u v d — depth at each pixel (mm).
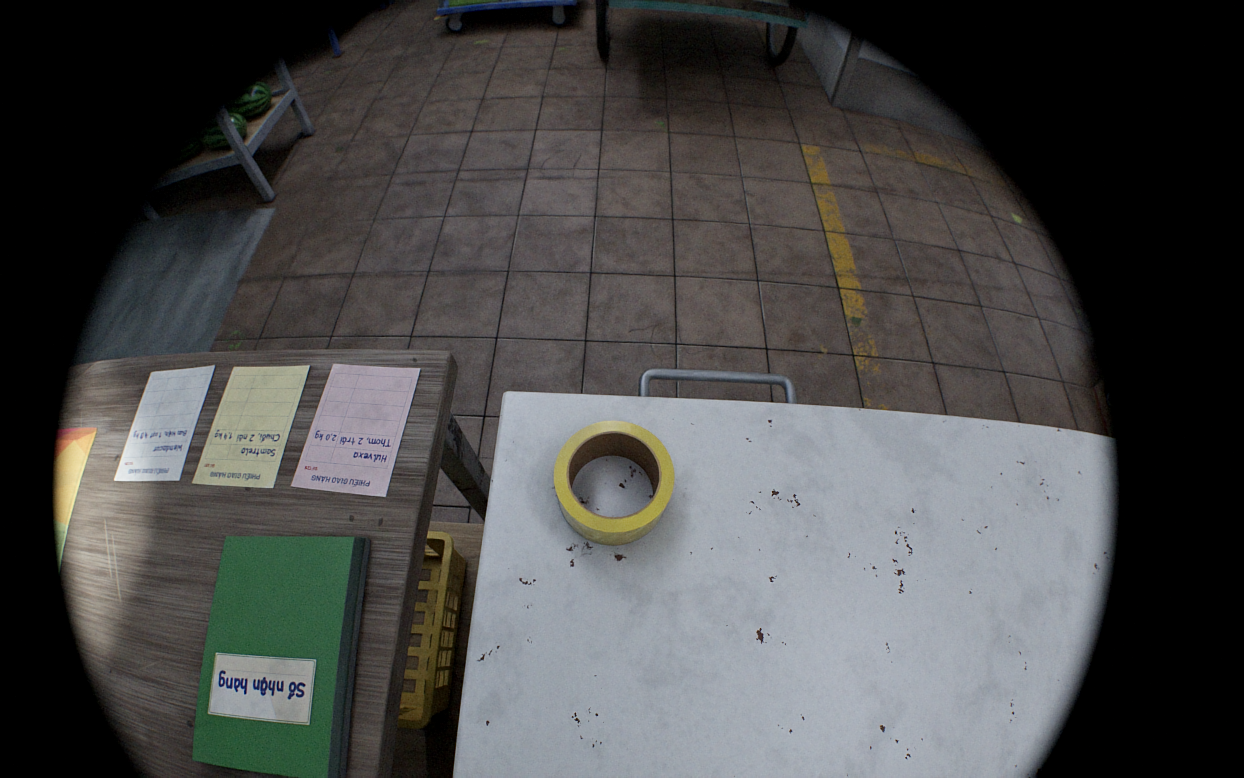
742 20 2400
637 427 408
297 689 373
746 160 1842
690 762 357
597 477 443
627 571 412
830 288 1585
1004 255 1664
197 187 1955
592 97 2032
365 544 419
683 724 367
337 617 395
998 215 1758
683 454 450
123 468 465
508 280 1620
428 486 461
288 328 1580
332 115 2082
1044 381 1446
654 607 400
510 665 386
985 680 368
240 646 386
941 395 1429
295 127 2070
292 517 441
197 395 494
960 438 450
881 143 1911
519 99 2042
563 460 398
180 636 401
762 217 1713
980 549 409
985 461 440
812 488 435
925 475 437
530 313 1566
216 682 374
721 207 1734
